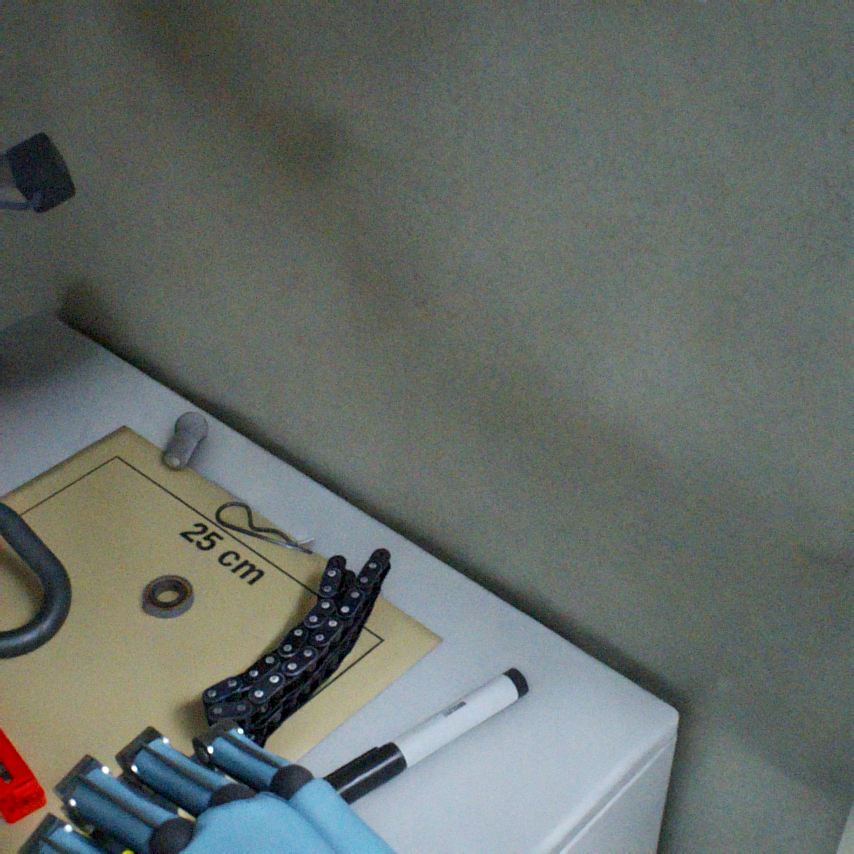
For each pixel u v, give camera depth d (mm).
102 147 946
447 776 760
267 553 890
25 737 782
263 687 764
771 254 608
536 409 770
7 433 985
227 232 893
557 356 736
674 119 607
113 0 852
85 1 873
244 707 753
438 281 773
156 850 473
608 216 662
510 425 793
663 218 640
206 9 794
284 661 781
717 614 752
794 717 751
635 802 803
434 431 847
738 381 658
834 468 644
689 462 708
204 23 801
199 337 985
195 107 849
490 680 811
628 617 807
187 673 816
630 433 727
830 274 592
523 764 766
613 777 760
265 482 943
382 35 706
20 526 849
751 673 757
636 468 738
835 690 718
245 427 1004
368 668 817
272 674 771
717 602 747
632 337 691
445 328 789
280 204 839
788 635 722
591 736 780
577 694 803
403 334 819
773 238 603
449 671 816
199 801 490
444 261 761
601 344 709
